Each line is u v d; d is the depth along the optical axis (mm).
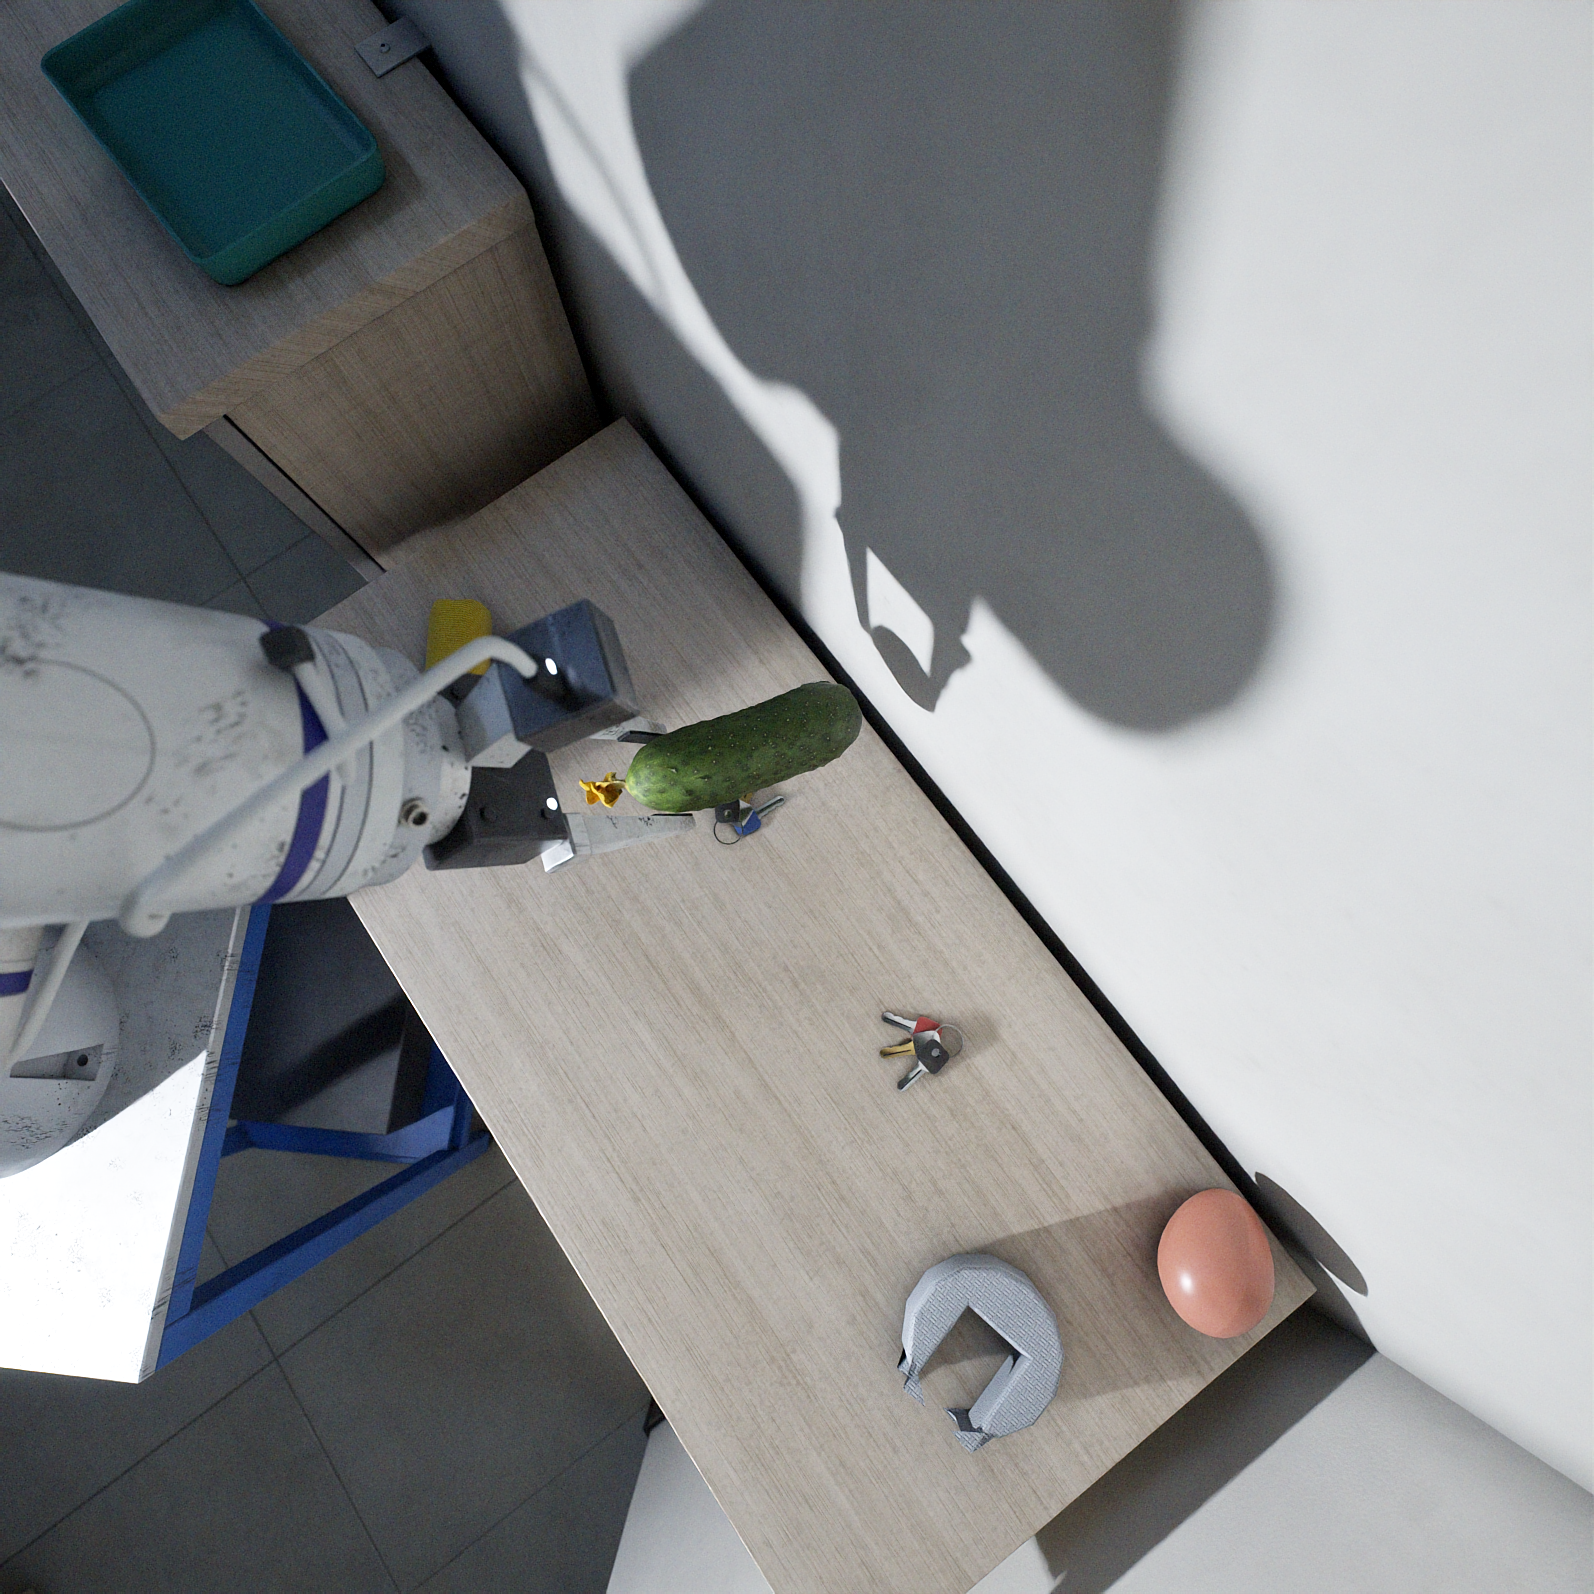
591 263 509
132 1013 639
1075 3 160
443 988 545
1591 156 113
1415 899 233
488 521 613
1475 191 126
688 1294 503
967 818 552
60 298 1653
